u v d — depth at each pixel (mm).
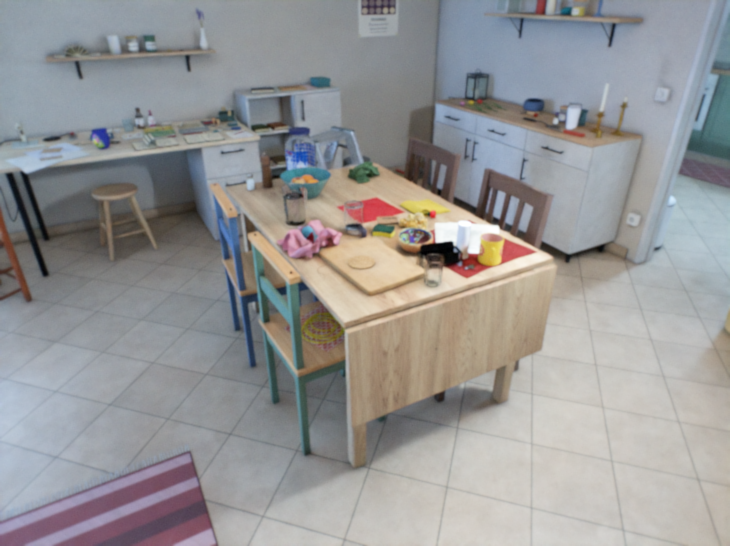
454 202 4457
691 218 4129
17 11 3211
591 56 3377
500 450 2047
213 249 3655
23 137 3367
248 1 3824
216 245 3713
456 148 4130
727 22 5656
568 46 3515
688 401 2288
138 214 3523
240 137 3518
